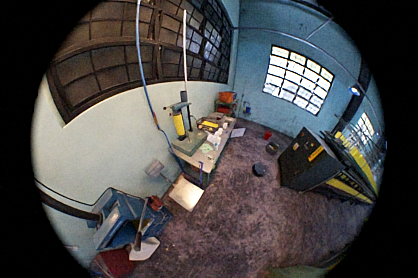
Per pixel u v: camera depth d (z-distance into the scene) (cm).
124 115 36.6
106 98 22.1
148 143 66.1
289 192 101.3
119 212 18.9
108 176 29.9
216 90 163.0
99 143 22.8
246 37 118.8
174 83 65.7
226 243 56.1
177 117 73.1
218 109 194.4
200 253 43.9
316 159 51.4
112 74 104.0
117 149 37.2
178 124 79.0
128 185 49.1
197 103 119.7
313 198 64.4
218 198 115.0
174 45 41.7
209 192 123.4
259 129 302.9
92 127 16.4
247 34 107.2
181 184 125.0
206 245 54.6
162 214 66.3
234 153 196.4
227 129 135.1
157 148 79.3
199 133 106.3
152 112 56.3
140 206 47.2
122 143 40.7
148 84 47.9
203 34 53.6
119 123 34.7
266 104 269.0
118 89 27.5
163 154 91.1
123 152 42.7
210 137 100.7
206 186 131.6
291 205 78.8
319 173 48.1
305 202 68.9
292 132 259.3
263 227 65.8
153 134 68.8
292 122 236.9
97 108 16.6
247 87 267.5
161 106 65.5
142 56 163.7
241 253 39.6
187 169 139.3
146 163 68.9
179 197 106.6
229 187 130.3
